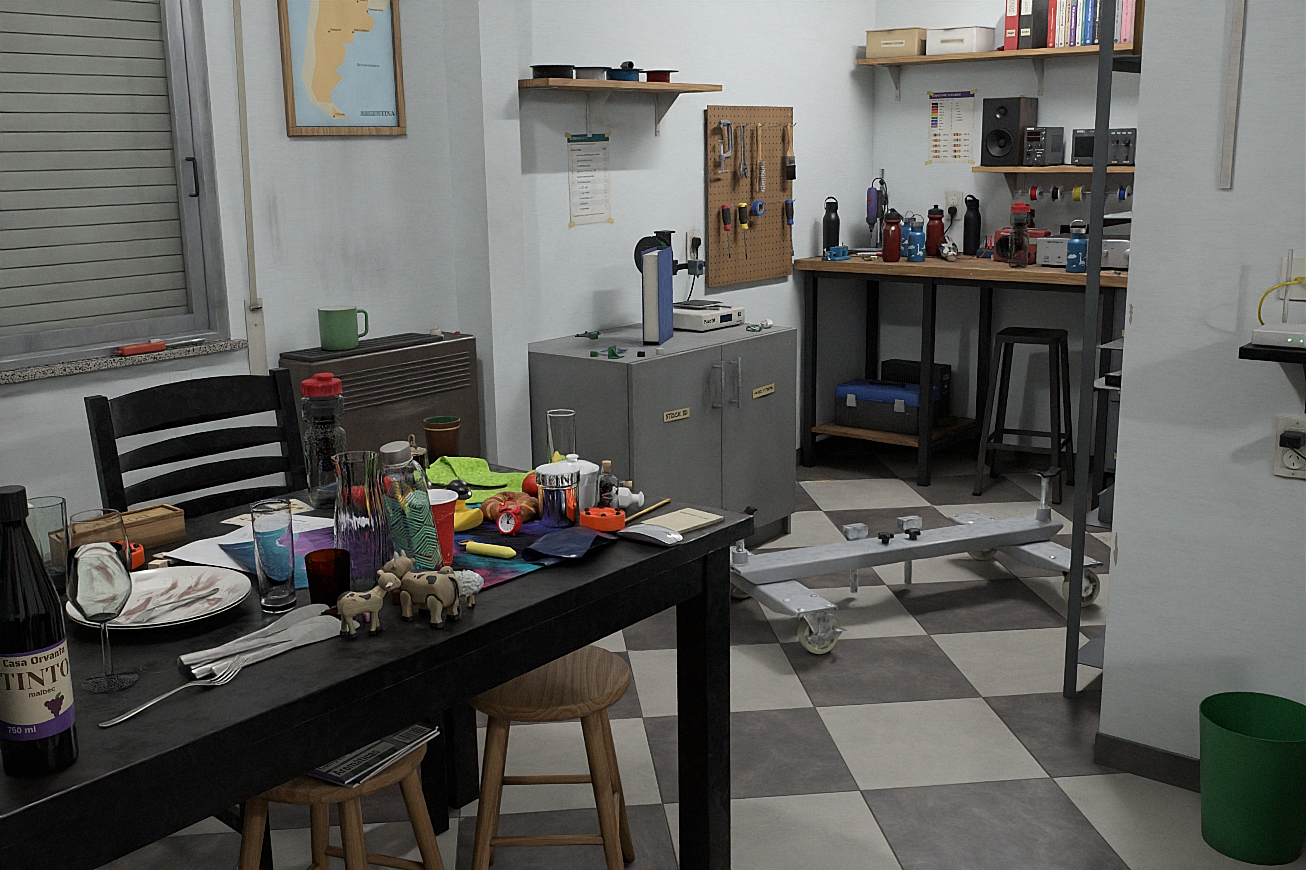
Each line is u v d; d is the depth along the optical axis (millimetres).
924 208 5739
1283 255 2511
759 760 2980
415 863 2207
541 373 4087
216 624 1784
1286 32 2439
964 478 5417
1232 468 2641
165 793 1458
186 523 2271
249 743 1495
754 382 4359
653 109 4626
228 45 3297
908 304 5872
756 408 4388
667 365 3977
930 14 5561
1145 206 2657
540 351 4098
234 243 3381
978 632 3728
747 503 4416
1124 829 2657
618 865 2279
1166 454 2720
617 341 4278
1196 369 2651
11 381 2941
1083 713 3194
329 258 3620
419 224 3856
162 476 2634
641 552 2068
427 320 3926
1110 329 4706
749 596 4054
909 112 5703
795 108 5326
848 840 2633
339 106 3573
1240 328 2584
